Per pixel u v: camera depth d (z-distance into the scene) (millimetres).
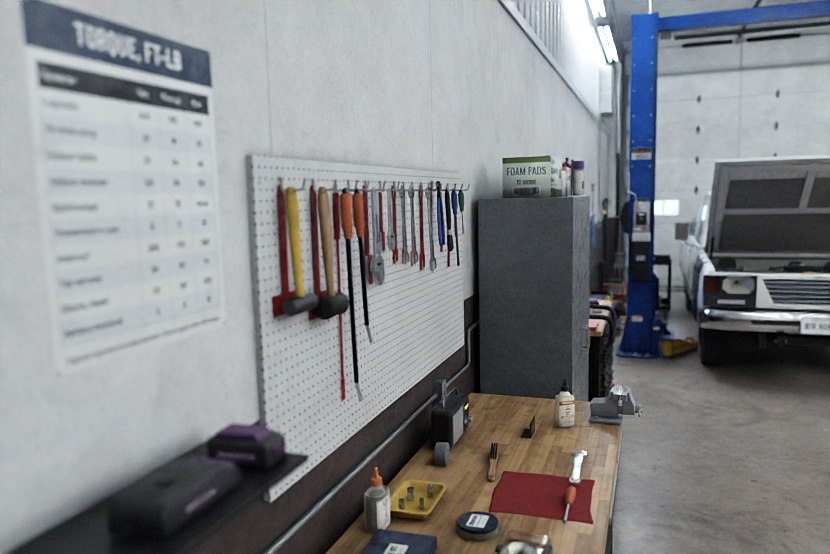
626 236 12884
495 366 3337
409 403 2483
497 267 3271
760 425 5179
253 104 1480
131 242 1140
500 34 3816
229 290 1409
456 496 2089
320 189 1691
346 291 1912
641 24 7061
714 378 6492
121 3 1109
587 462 2327
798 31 11558
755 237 7144
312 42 1729
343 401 1907
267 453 1185
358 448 2053
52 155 987
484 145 3507
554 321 3209
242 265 1452
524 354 3280
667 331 7495
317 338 1750
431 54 2649
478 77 3360
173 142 1235
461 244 3057
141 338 1167
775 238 7091
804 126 11658
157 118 1194
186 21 1264
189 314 1287
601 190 11546
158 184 1200
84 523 1008
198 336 1315
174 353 1250
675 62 12268
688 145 12318
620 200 12884
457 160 3029
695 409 5592
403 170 2329
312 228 1712
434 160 2711
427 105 2614
